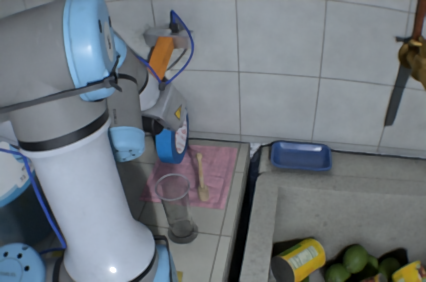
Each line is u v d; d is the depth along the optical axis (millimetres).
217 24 572
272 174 665
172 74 660
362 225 672
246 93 658
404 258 729
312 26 537
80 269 258
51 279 286
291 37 560
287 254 669
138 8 575
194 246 552
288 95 641
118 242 260
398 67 545
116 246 259
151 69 513
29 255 296
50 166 211
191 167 693
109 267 257
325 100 630
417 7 460
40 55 171
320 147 696
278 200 667
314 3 509
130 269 264
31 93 180
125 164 714
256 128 710
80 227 238
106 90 203
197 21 575
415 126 617
